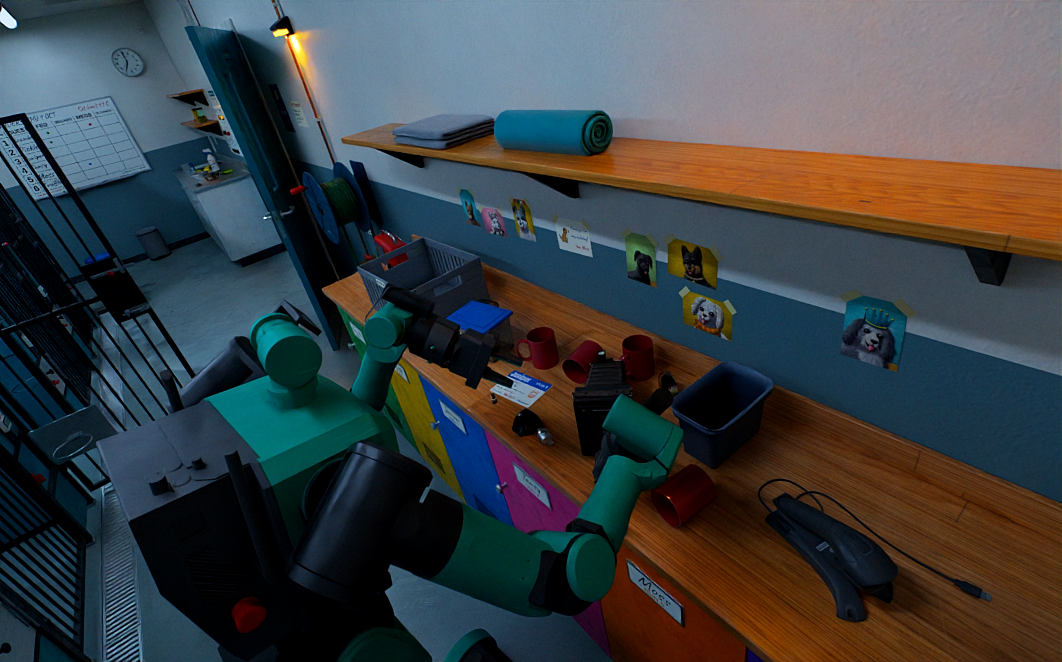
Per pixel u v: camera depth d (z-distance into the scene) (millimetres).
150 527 510
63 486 2506
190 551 543
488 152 1304
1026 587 781
